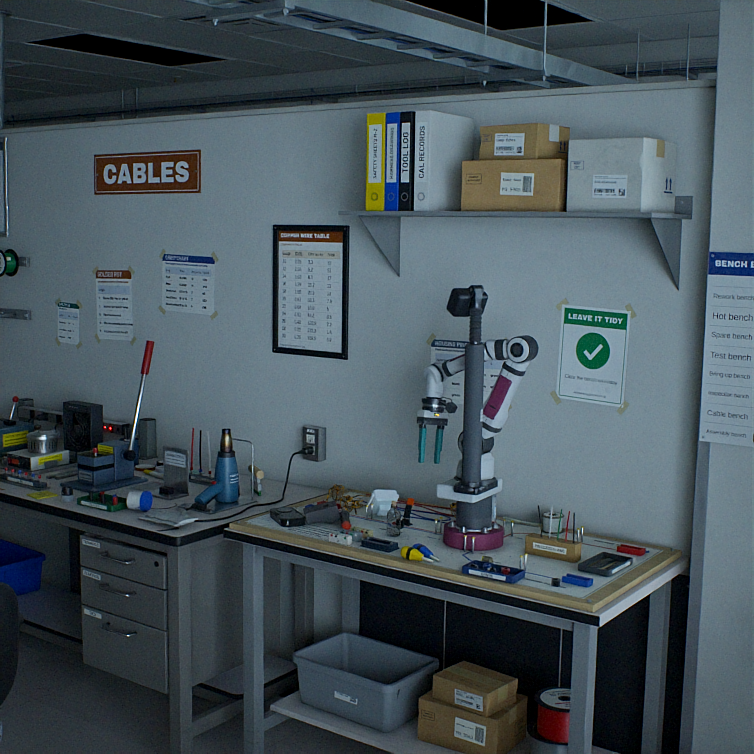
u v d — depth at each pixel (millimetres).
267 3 2984
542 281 3283
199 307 4134
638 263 3100
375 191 3272
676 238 2990
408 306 3577
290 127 3793
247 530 3254
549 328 3285
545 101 3219
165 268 4222
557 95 3188
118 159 4316
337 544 3089
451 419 3522
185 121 4086
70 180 4505
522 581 2783
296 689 3890
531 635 3421
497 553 3024
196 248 4115
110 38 6035
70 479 3936
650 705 3115
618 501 3208
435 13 5241
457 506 3097
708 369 2907
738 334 2851
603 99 3112
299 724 3837
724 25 2802
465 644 3571
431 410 3103
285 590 4018
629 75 5861
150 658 3414
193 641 3464
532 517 3382
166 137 4153
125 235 4339
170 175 4154
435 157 3184
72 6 5168
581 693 2686
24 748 3612
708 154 2951
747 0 2761
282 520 3259
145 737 3714
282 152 3825
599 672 3294
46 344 4700
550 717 3029
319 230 3747
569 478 3295
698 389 3033
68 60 6867
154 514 3412
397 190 3230
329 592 3895
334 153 3693
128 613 3455
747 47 2773
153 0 5026
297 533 3193
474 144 3373
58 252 4594
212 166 4027
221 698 3653
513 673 3474
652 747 3123
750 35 2766
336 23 3358
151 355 3898
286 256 3855
